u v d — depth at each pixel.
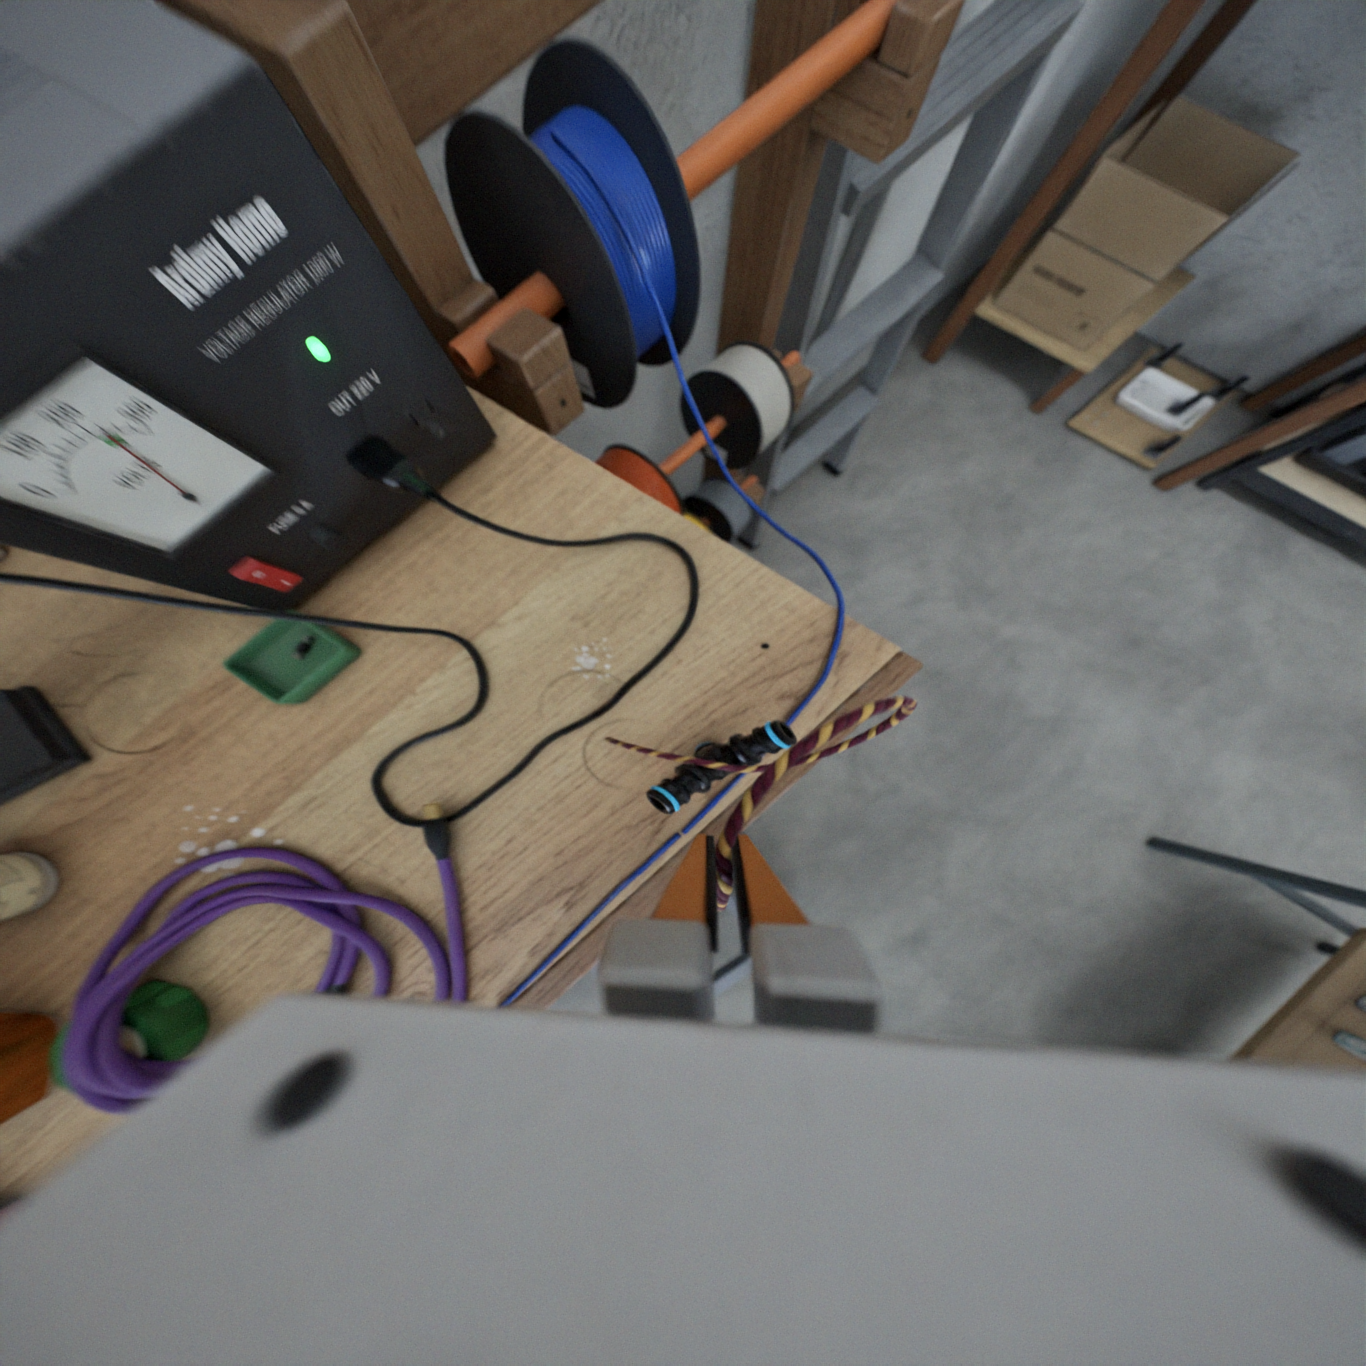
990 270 0.925
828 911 1.043
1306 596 1.082
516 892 0.209
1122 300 0.876
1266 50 0.750
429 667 0.220
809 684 0.215
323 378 0.150
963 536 1.116
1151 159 0.806
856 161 0.384
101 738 0.221
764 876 0.074
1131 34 0.765
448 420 0.196
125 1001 0.191
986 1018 1.014
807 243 0.435
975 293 0.974
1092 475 1.122
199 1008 0.206
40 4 0.098
